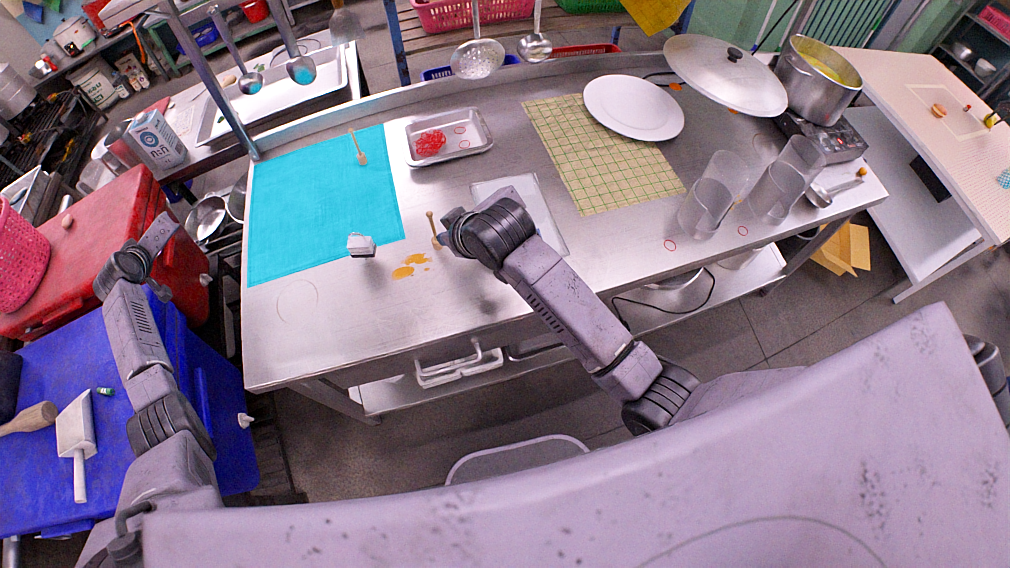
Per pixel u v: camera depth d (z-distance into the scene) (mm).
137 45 2519
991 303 1500
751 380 321
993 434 72
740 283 1376
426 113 959
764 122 964
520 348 1275
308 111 995
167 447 263
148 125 788
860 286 1591
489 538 76
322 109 994
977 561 57
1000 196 1018
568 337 491
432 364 828
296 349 697
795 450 80
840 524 69
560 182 850
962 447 72
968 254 1058
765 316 1544
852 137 872
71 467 474
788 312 1547
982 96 1782
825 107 819
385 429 1393
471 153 858
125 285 438
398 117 957
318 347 699
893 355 88
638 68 1050
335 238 800
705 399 368
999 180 1051
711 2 1934
